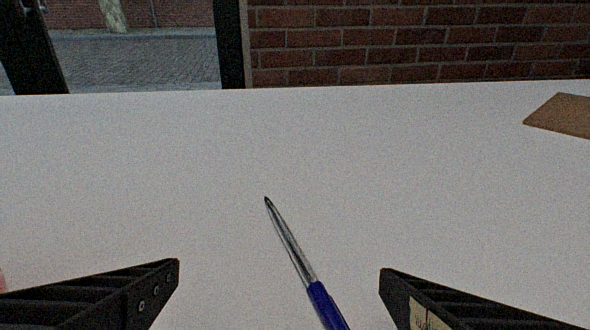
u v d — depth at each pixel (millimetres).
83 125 430
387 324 170
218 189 288
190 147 367
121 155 349
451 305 93
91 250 220
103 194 282
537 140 380
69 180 303
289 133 402
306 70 1317
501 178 303
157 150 360
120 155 349
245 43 1241
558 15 1340
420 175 309
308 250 219
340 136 393
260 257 214
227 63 1269
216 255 215
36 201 273
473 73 1417
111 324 83
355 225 243
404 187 290
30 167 326
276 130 411
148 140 385
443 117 452
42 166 328
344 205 266
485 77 1433
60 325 65
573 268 204
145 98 539
